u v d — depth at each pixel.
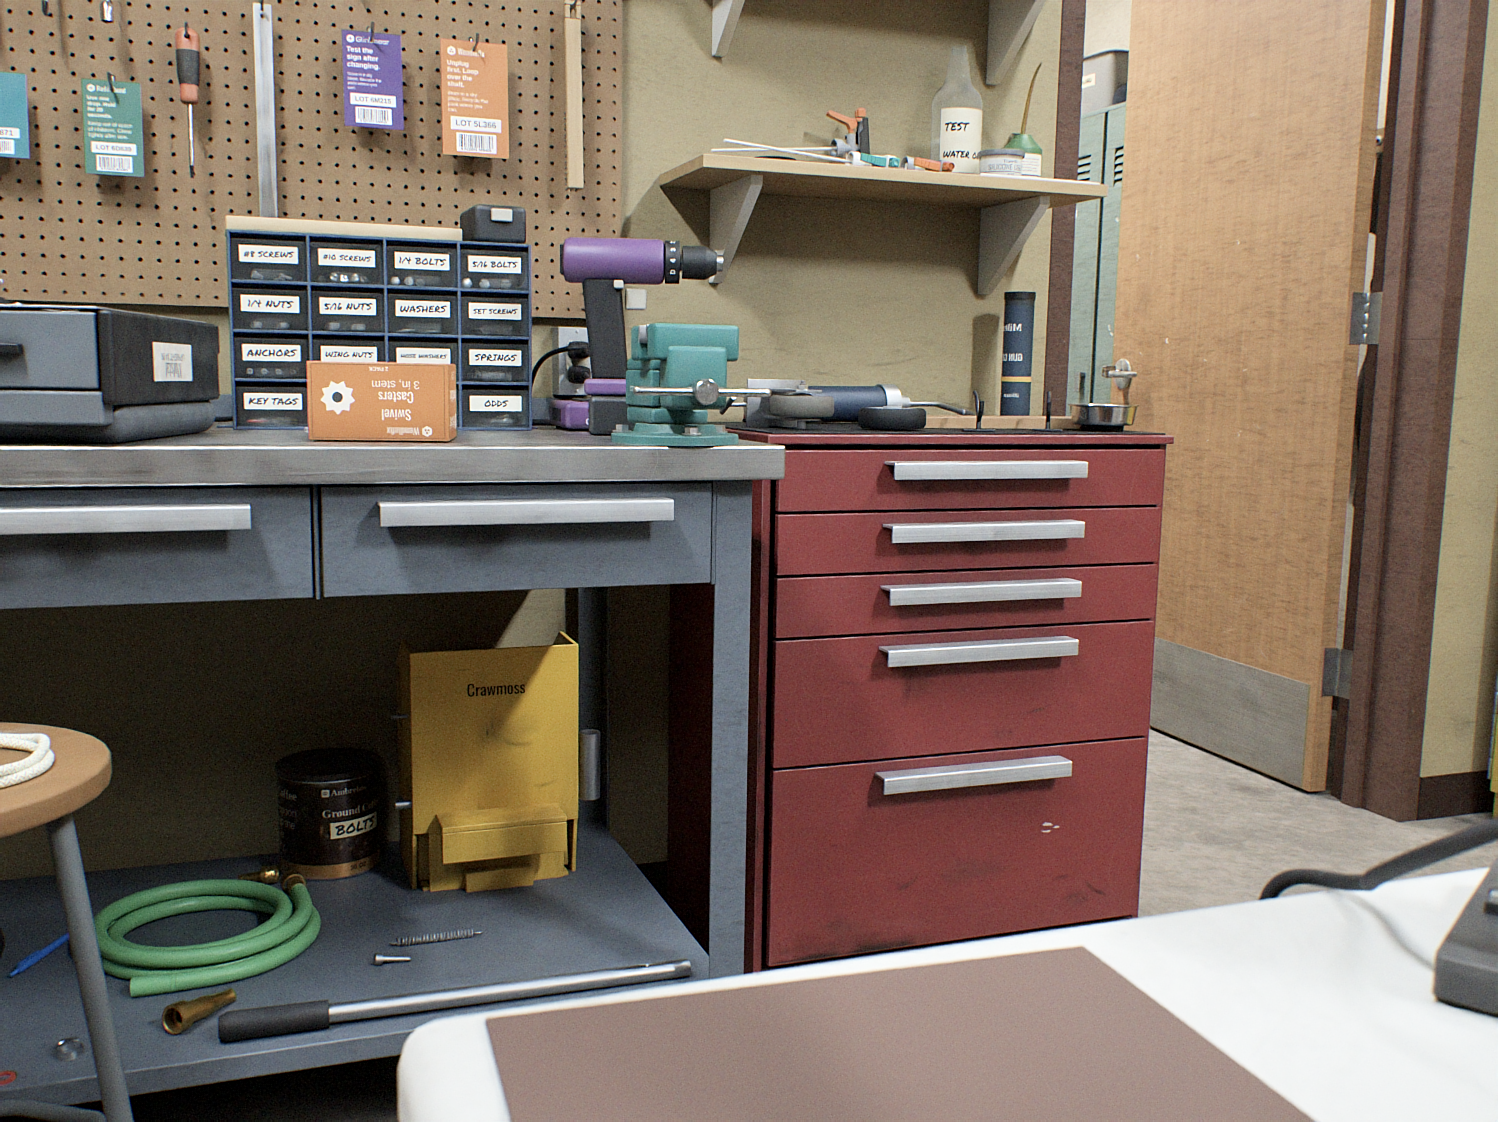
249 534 1.393
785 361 2.356
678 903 2.329
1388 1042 0.453
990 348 2.491
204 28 1.952
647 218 2.238
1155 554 2.111
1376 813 3.062
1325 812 3.068
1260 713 3.337
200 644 2.088
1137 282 3.776
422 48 2.058
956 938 2.081
